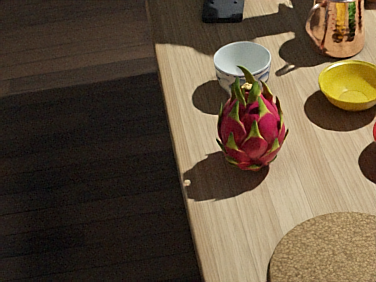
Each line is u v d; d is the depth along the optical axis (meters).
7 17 2.931
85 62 2.714
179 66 1.258
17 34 2.841
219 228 0.997
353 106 1.148
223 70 1.153
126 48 2.786
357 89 1.215
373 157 1.111
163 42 1.309
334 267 0.943
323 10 1.237
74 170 2.295
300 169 1.087
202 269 0.946
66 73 2.662
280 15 1.383
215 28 1.345
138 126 2.462
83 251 2.056
